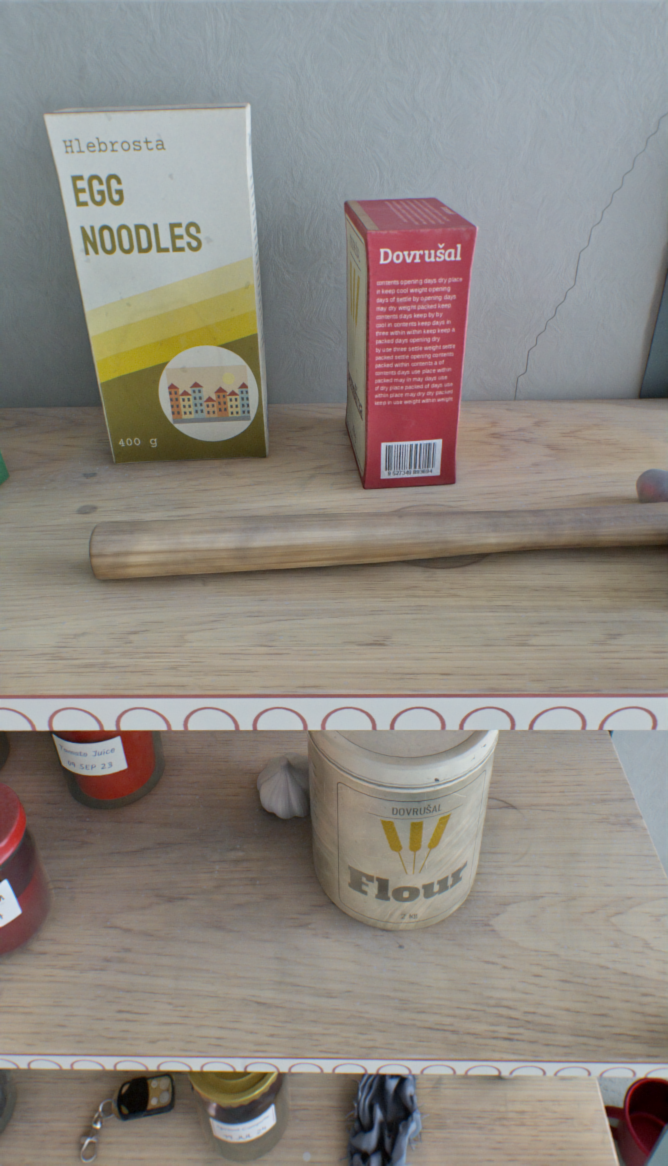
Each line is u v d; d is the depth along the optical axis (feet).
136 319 1.372
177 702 0.982
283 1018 1.596
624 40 1.403
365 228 1.182
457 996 1.624
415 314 1.239
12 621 1.109
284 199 1.569
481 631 1.062
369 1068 1.554
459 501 1.372
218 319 1.380
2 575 1.210
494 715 0.981
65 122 1.195
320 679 0.988
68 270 1.659
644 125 1.479
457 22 1.394
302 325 1.715
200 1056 1.542
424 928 1.752
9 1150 2.262
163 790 2.104
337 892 1.767
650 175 1.528
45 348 1.759
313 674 0.996
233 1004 1.622
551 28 1.396
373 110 1.476
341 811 1.585
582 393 1.789
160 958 1.709
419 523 1.167
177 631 1.079
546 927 1.747
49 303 1.700
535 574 1.174
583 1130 2.266
